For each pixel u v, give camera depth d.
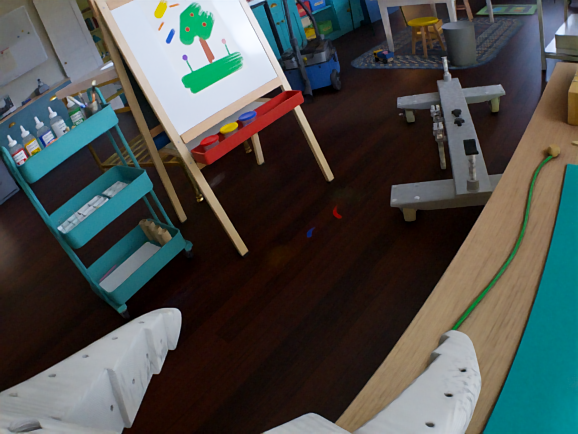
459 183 1.317
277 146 2.498
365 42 4.027
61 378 0.067
